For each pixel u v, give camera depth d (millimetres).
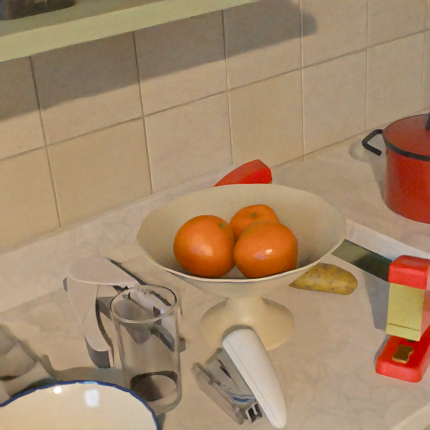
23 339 970
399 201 1088
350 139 1381
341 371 870
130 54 1055
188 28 1098
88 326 934
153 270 1098
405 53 1396
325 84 1299
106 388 767
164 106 1116
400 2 1345
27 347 954
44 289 1055
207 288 841
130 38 1047
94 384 770
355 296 1002
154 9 751
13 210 1023
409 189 1065
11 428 754
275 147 1275
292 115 1275
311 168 1274
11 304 1031
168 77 1104
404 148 1052
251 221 931
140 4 748
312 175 1249
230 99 1186
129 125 1090
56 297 1052
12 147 994
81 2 777
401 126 1118
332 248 843
